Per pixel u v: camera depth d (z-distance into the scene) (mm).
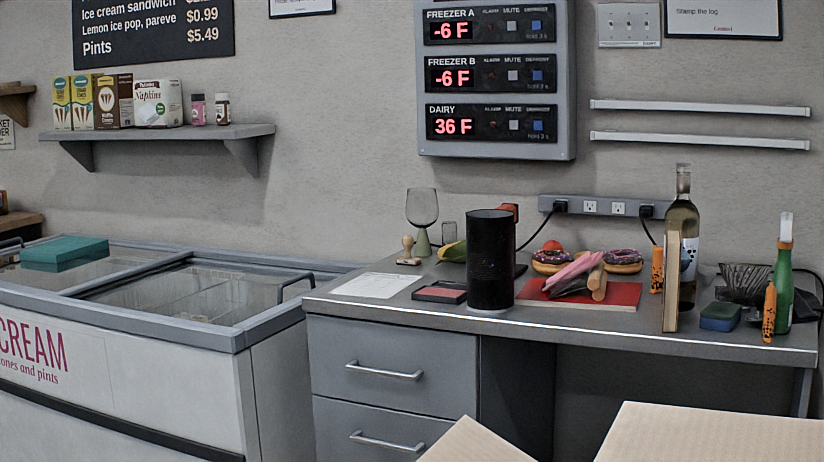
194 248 2636
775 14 1769
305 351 2039
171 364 1881
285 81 2442
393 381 1772
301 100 2429
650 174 2002
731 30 1828
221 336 1780
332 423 1874
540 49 1983
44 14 2903
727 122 1887
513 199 2185
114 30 2724
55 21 2878
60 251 2546
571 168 2095
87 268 2433
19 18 2982
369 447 1839
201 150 2645
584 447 2226
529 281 1855
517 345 1898
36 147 3053
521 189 2169
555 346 2195
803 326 1477
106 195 2901
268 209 2563
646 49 1944
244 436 1827
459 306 1724
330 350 1834
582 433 2221
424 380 1736
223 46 2515
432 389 1731
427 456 480
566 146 2003
